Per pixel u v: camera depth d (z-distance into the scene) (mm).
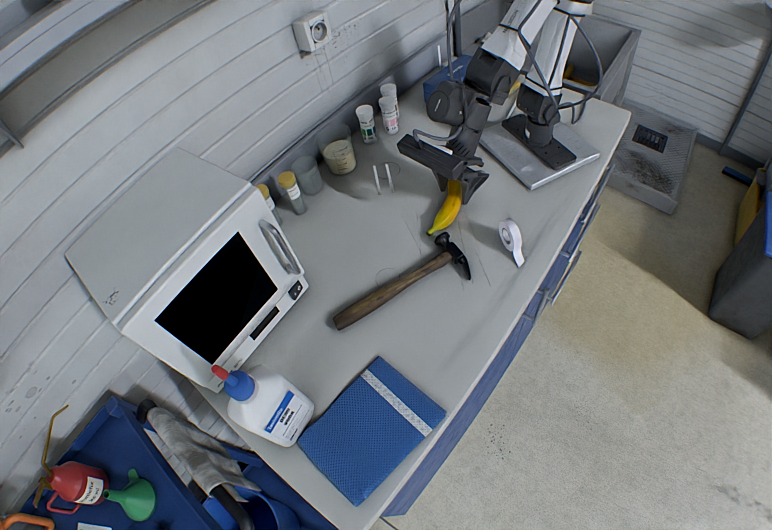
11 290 493
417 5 975
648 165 1898
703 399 1283
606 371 1428
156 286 440
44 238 516
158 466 619
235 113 724
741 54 1507
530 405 1409
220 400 641
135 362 781
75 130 489
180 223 492
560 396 1408
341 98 940
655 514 1099
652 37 1806
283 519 1013
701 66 1721
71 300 599
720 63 1629
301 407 561
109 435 661
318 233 819
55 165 486
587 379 1425
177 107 619
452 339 651
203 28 579
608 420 1323
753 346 1345
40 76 407
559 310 1605
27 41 251
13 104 392
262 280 591
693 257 1636
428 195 836
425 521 1233
